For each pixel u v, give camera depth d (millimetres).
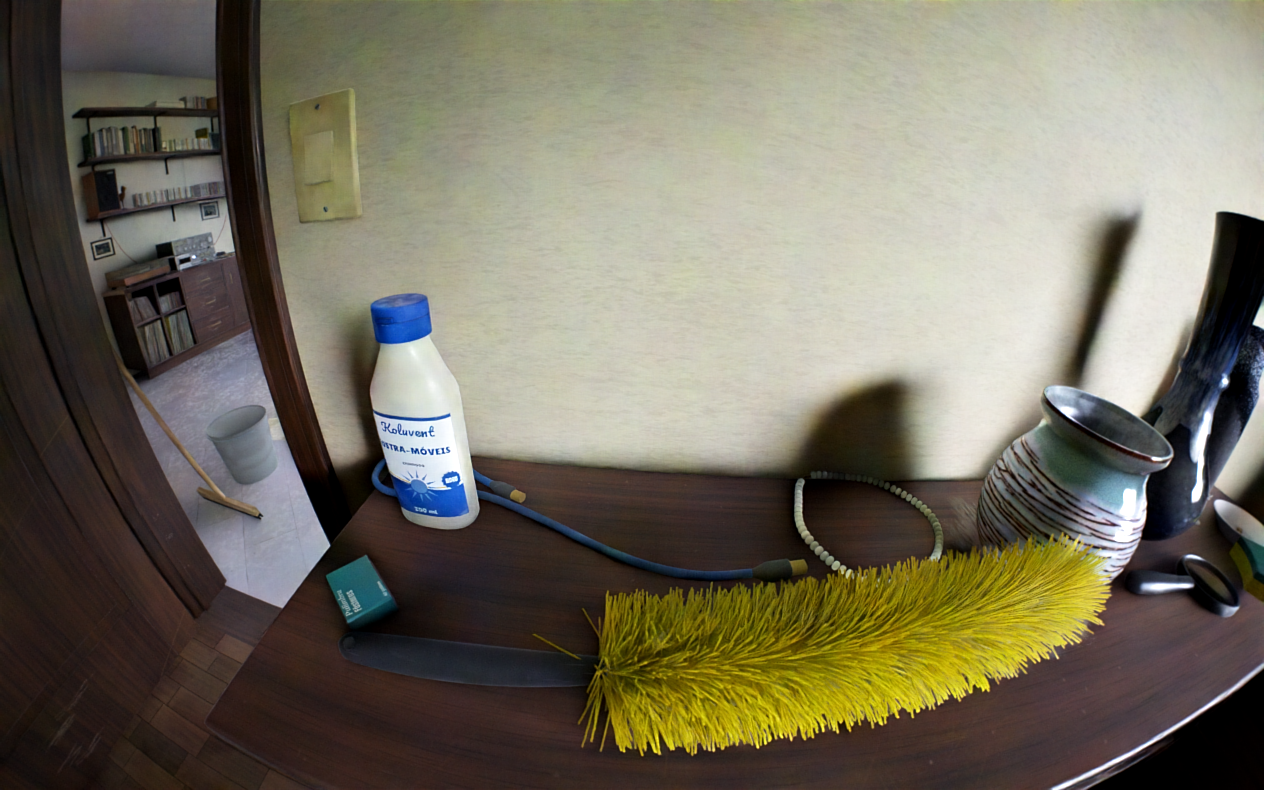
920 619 169
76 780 315
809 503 366
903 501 362
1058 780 119
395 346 257
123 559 627
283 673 191
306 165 309
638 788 163
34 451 430
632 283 352
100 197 1701
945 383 362
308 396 427
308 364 415
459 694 203
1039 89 230
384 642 205
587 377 393
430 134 307
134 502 701
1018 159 262
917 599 176
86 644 476
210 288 2770
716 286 346
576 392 400
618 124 297
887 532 326
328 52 274
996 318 327
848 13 238
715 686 176
